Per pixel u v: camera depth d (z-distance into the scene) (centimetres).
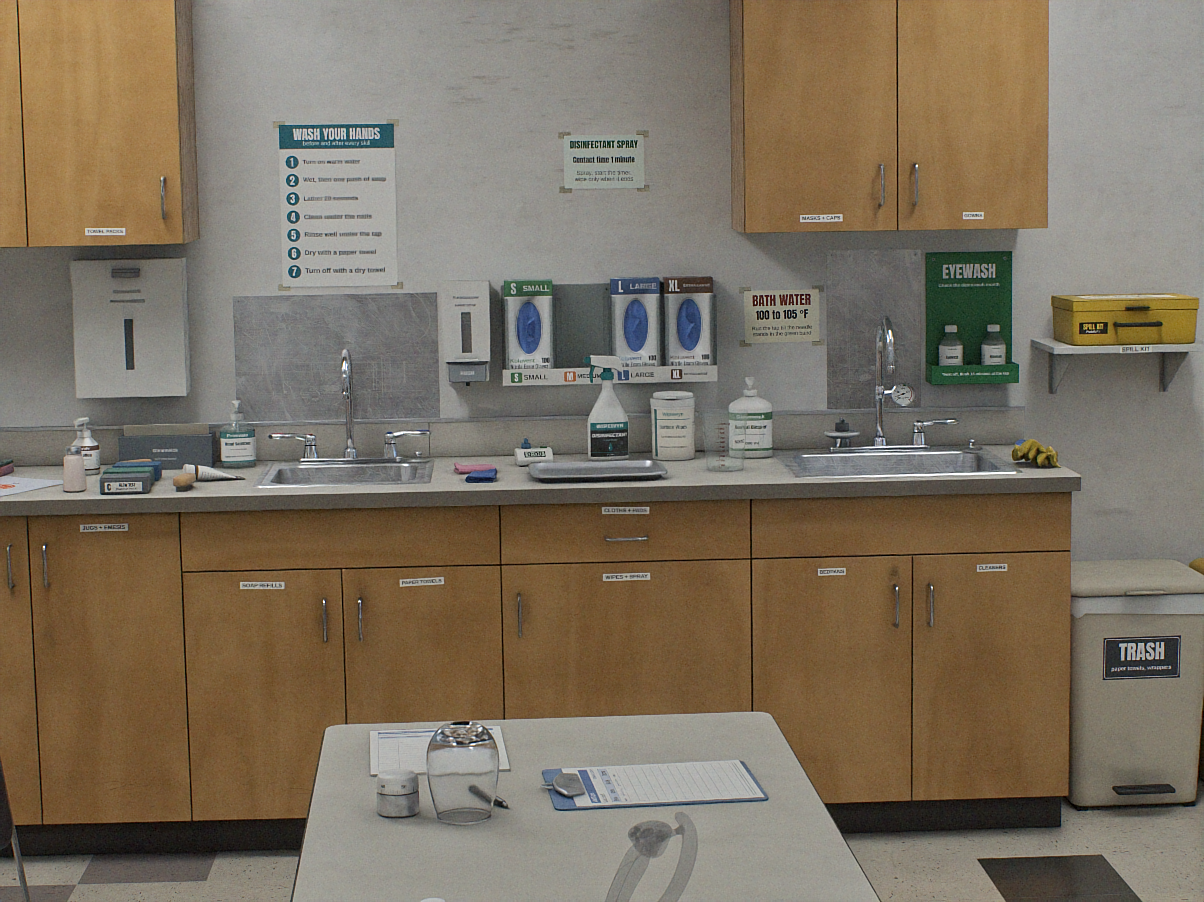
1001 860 565.5
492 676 572.8
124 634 567.5
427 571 568.8
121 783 572.1
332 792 359.4
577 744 385.9
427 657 571.5
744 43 582.3
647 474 572.1
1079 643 597.7
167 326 606.2
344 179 614.7
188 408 620.7
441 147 614.9
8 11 573.4
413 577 568.8
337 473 607.9
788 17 581.9
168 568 565.9
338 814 347.4
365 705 572.3
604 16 612.5
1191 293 628.6
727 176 619.2
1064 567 575.6
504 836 335.1
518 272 620.0
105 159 579.0
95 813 572.8
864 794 580.7
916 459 614.2
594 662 573.4
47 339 616.7
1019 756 581.2
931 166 588.2
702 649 574.2
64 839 580.9
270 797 574.2
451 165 615.6
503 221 618.1
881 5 582.6
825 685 576.7
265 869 568.3
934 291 625.0
